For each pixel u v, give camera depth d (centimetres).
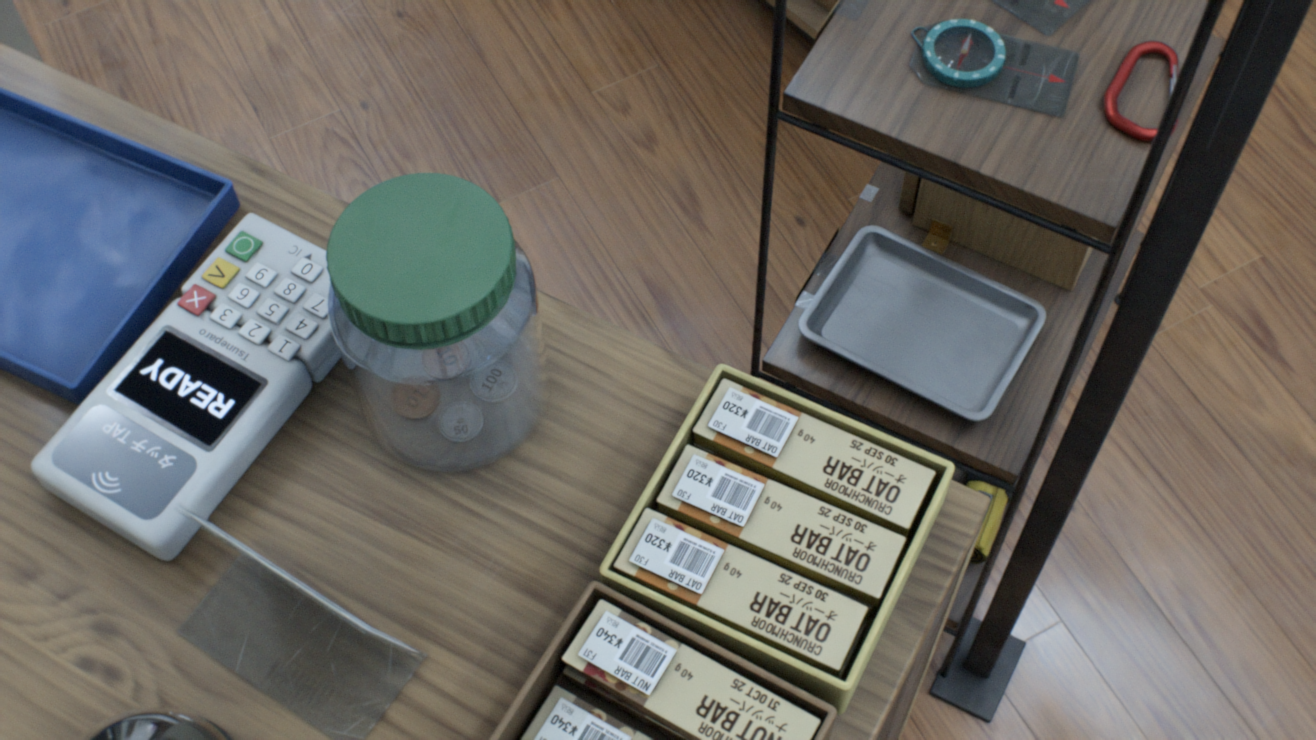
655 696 63.0
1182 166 90.7
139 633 68.1
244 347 72.7
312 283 74.5
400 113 205.8
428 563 69.7
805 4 203.0
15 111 83.1
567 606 68.5
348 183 199.9
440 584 69.1
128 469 69.4
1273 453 177.7
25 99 81.6
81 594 69.1
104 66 211.0
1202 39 80.9
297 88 208.3
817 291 135.1
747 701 62.9
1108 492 175.5
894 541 66.4
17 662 67.5
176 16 215.6
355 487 71.7
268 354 72.4
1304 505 174.2
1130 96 101.9
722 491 67.5
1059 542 172.4
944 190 132.6
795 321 133.5
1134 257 192.1
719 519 67.1
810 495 68.7
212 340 72.9
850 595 66.4
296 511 71.1
